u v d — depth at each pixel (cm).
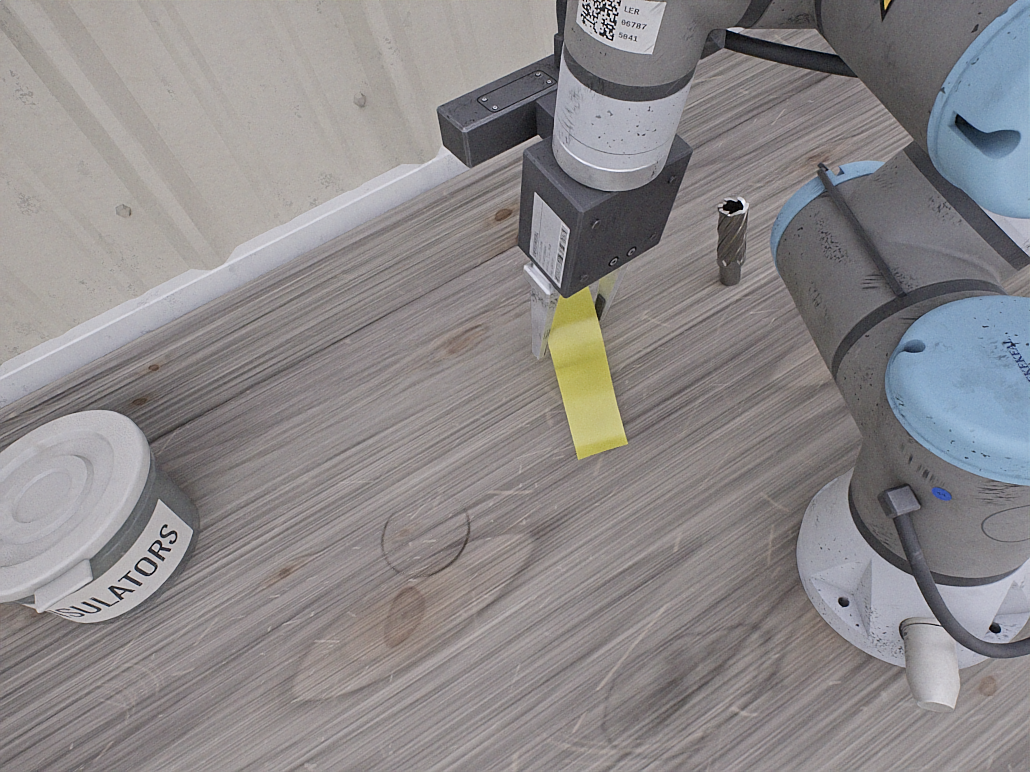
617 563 46.4
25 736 47.8
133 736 46.1
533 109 36.5
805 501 46.2
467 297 68.0
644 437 52.5
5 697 50.2
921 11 18.6
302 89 56.5
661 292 62.4
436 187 64.1
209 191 58.2
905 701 37.5
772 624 41.6
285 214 62.6
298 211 63.3
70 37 46.1
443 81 62.4
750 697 39.3
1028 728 35.5
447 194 63.4
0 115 47.8
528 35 63.6
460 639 45.4
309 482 57.1
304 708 44.7
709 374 55.1
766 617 41.9
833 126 72.9
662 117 29.9
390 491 54.6
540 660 43.3
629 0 24.7
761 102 76.3
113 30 48.0
